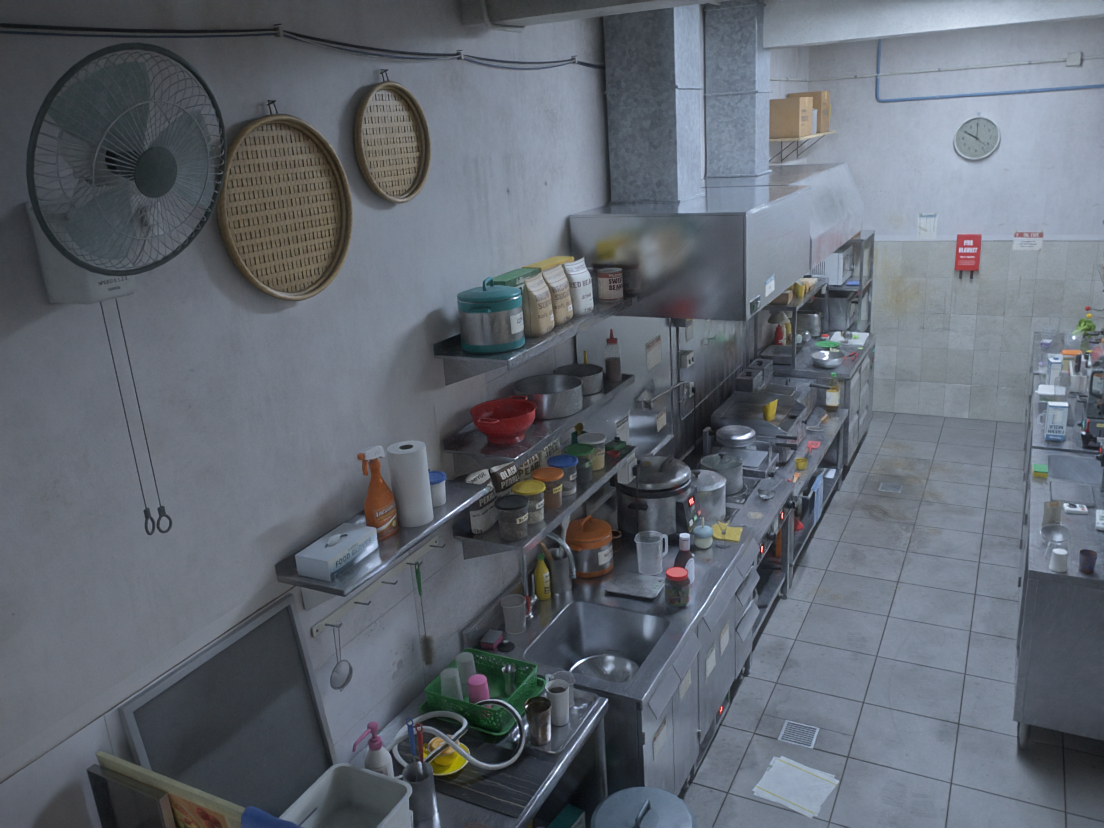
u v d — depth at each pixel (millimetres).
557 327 3192
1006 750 3743
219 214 2096
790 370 6331
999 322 7260
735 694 4221
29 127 1698
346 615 2660
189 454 2097
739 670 4096
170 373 2031
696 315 3573
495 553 3118
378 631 2807
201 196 1700
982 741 3804
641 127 3866
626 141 3916
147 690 2035
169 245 1999
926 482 6402
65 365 1804
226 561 2226
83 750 1915
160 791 1829
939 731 3882
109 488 1917
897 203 7344
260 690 2330
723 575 3695
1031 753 3716
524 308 3044
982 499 6069
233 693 2253
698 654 3468
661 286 3605
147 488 2002
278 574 2380
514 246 3353
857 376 6490
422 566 2992
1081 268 6881
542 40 3408
